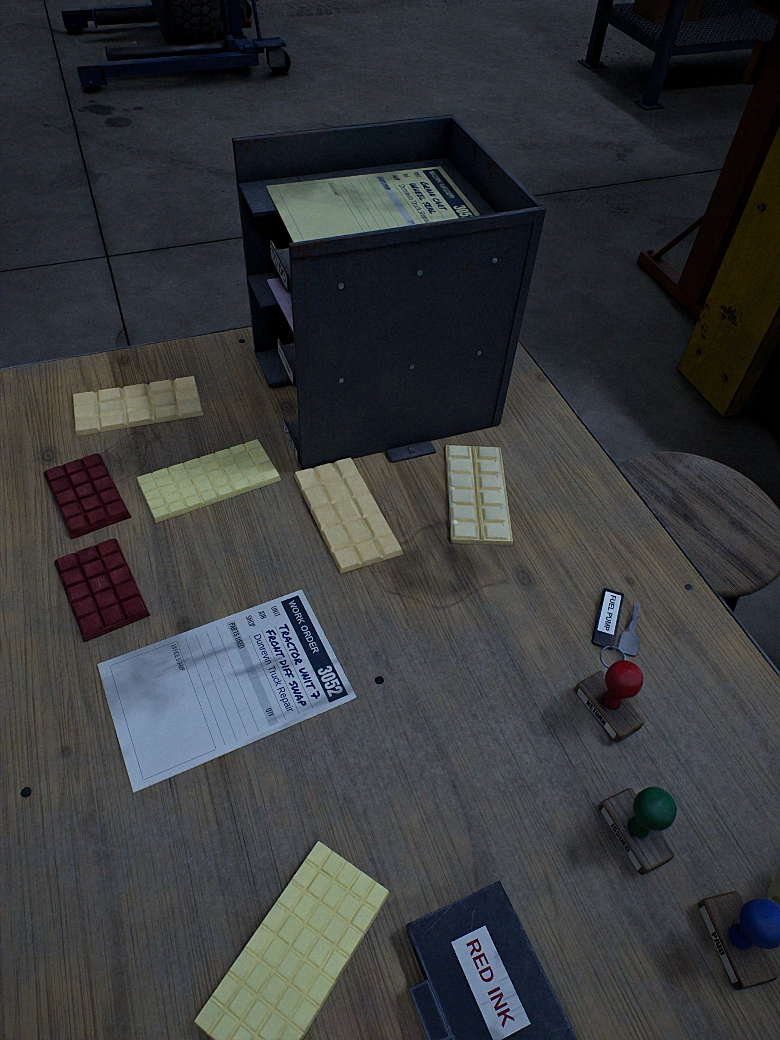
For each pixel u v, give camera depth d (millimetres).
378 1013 568
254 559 839
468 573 840
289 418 991
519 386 1056
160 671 742
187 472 912
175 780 675
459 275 797
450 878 633
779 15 2118
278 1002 564
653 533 891
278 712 720
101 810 655
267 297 939
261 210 839
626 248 3168
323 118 3872
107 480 892
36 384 1012
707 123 4057
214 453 935
